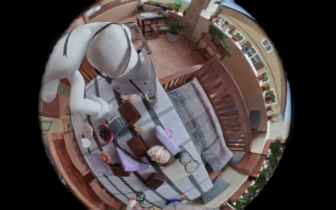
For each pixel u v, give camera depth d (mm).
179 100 837
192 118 824
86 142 337
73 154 261
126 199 320
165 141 371
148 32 1725
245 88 982
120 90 197
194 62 1501
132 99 470
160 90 497
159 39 1512
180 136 471
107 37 51
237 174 560
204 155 727
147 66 165
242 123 517
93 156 364
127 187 362
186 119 820
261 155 370
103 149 395
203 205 393
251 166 422
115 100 455
